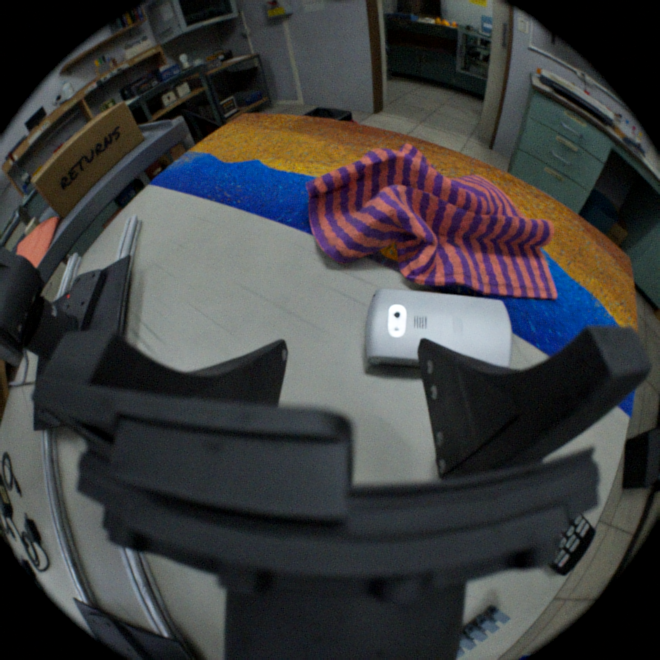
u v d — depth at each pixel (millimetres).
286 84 1885
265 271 276
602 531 527
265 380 119
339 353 233
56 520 161
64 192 340
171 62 1331
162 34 931
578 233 260
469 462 81
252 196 330
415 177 251
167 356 251
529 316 224
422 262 236
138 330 269
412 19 1459
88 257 348
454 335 201
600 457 156
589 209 924
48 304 197
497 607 120
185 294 279
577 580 449
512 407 56
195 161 405
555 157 826
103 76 840
